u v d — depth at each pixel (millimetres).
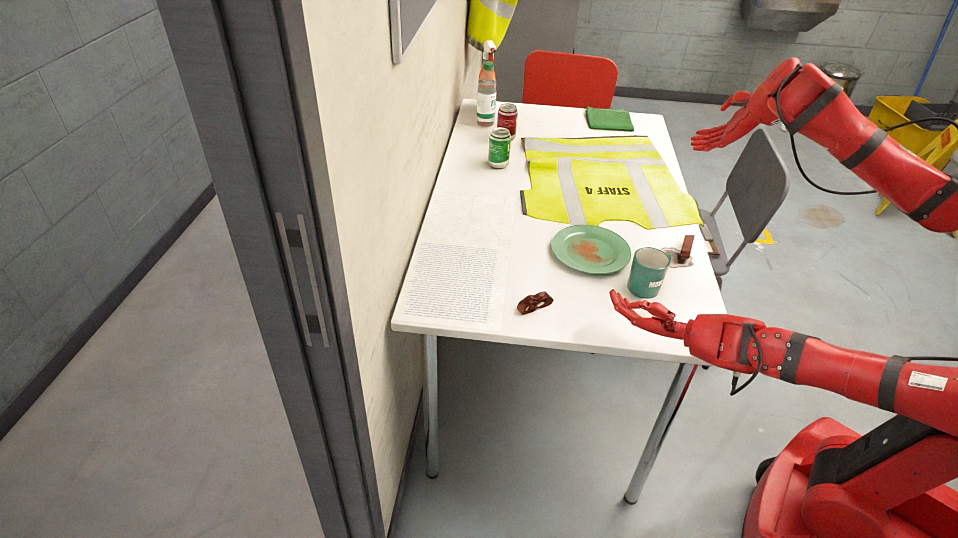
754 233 1707
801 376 893
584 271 1332
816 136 1017
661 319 1062
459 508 1641
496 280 1321
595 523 1621
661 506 1667
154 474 1689
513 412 1905
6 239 1712
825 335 2238
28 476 1670
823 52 3654
